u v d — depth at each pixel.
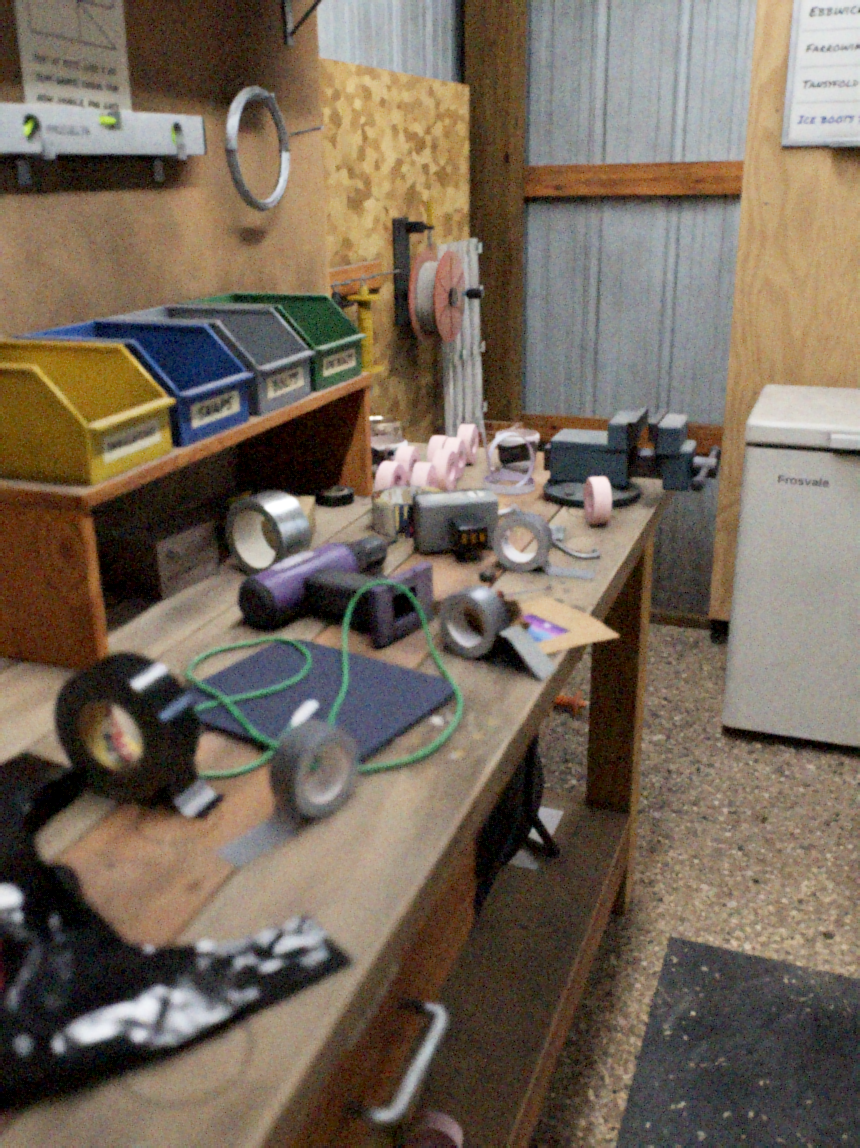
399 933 0.777
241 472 1.843
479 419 3.277
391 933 0.761
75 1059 0.625
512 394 3.345
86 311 1.427
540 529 1.398
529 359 3.438
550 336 3.389
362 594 1.221
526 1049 1.522
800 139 2.794
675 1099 1.730
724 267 3.142
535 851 1.961
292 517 1.387
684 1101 1.726
